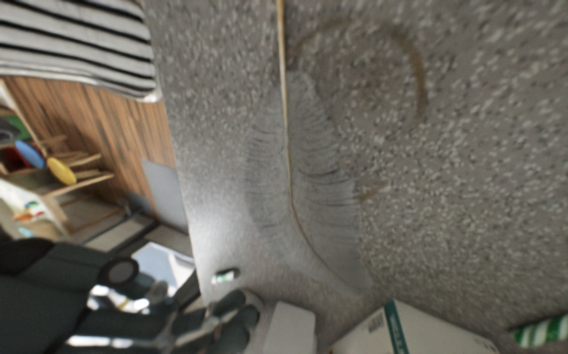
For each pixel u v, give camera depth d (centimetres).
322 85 10.0
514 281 12.6
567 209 9.6
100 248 154.4
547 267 11.5
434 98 8.9
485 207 10.7
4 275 8.4
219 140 13.8
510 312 14.0
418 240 13.2
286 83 10.3
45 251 9.6
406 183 11.4
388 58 8.7
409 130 9.9
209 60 11.1
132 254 155.9
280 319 21.2
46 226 137.1
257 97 11.4
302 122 11.1
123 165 161.2
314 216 14.3
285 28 9.2
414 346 13.8
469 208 11.0
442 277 14.2
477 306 14.6
